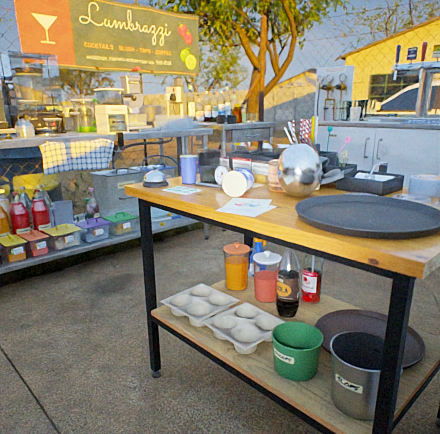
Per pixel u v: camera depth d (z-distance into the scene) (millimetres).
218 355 1167
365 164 2793
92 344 1726
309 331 1116
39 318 1944
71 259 2635
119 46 2920
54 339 1766
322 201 1022
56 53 2625
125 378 1507
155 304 1425
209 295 1428
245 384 1470
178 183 1325
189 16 3294
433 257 664
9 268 2079
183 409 1350
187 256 2741
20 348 1701
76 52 2715
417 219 863
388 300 2098
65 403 1382
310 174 1035
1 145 1912
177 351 1672
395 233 735
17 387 1463
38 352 1673
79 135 2230
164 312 1399
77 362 1605
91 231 2521
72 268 2550
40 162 3686
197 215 1096
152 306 1417
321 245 778
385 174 1235
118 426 1280
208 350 1200
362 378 866
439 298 2116
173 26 3201
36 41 2528
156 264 2605
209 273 2457
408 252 684
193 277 2401
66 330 1837
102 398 1404
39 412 1342
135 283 2325
